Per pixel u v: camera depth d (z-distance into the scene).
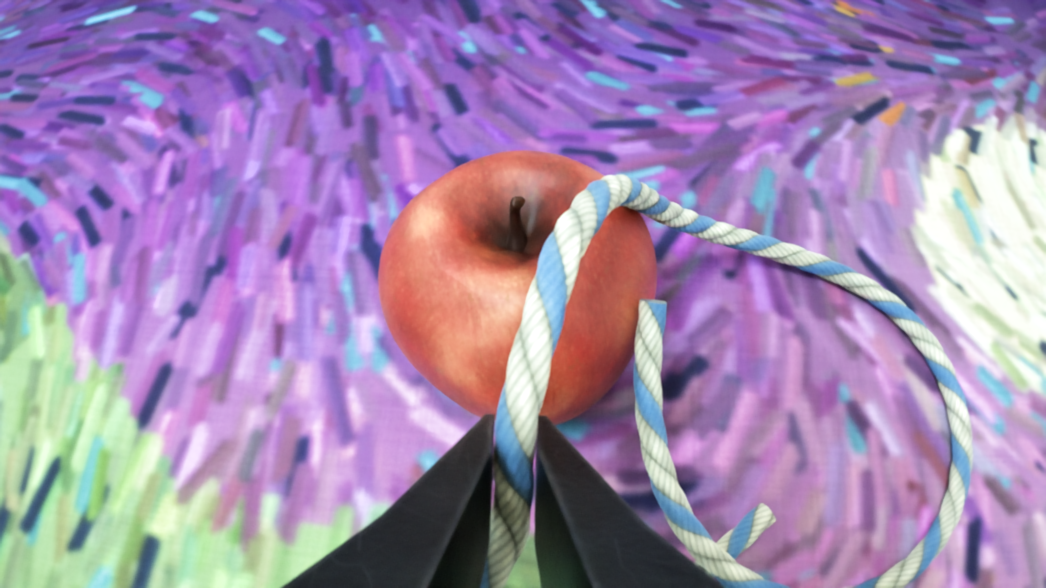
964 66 0.288
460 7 0.308
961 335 0.217
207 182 0.259
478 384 0.169
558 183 0.177
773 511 0.191
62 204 0.257
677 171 0.255
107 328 0.227
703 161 0.257
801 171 0.254
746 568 0.173
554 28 0.298
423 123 0.270
